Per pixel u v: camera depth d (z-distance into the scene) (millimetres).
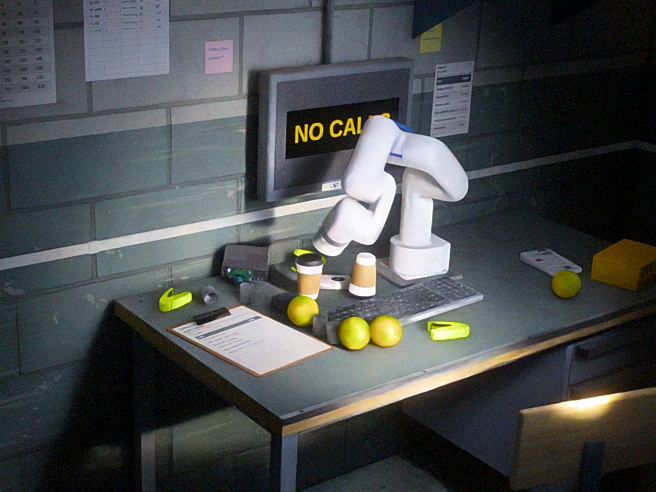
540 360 2793
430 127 3137
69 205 2516
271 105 2652
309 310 2527
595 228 3756
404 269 2861
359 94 2807
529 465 1966
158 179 2639
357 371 2358
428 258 2855
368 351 2453
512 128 3348
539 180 3499
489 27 3159
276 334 2504
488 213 3399
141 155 2591
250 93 2726
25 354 2563
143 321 2557
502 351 2502
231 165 2756
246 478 3113
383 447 3431
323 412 2209
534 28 3274
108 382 2728
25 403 2602
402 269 2863
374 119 2560
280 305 2633
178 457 2938
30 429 2632
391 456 3467
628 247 2984
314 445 3241
